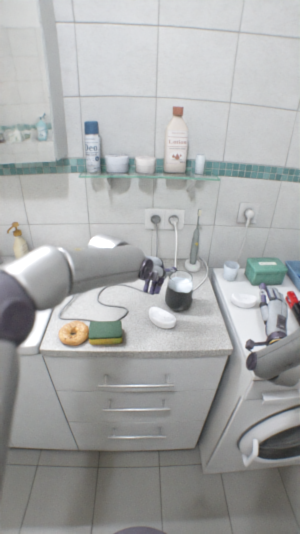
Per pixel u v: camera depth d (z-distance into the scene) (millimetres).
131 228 1074
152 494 1093
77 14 673
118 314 858
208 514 1029
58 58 720
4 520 989
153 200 1013
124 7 668
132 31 701
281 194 1007
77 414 956
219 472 1151
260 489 1106
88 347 741
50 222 1044
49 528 975
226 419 880
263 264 1014
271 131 873
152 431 1054
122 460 1216
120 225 1065
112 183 969
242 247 1115
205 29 703
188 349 747
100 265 401
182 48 729
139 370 804
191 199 1014
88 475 1149
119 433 1056
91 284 393
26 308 278
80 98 801
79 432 1046
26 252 1057
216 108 831
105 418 976
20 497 1055
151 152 911
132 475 1159
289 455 992
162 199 1010
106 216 1041
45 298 306
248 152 915
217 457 1022
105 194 991
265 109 832
